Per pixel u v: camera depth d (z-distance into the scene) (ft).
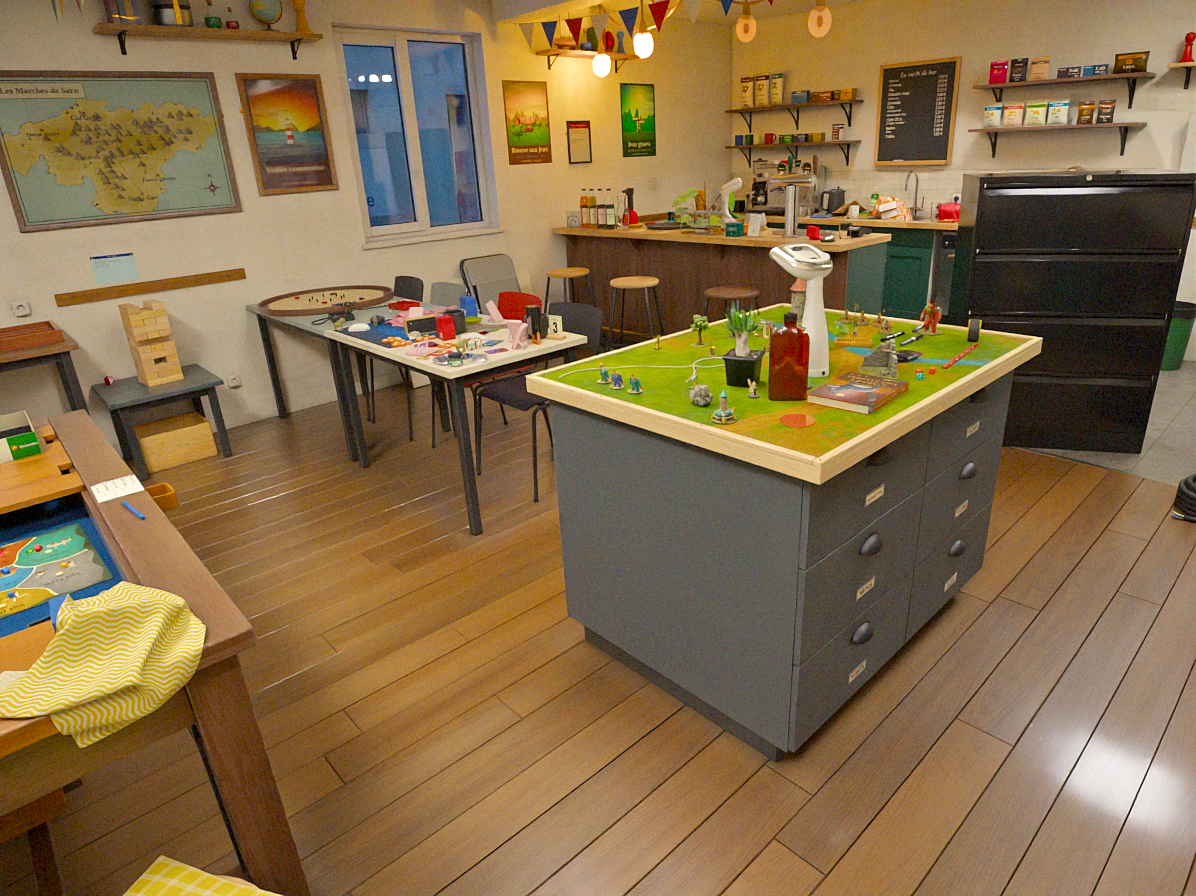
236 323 14.417
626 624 6.920
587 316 11.497
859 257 13.977
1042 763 5.879
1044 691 6.654
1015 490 10.509
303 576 9.222
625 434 6.125
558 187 19.060
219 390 14.493
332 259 15.441
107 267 12.689
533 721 6.650
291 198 14.571
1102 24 15.431
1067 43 16.004
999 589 8.217
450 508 10.865
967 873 5.018
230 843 5.533
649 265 17.526
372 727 6.670
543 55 17.743
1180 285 15.760
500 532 10.090
